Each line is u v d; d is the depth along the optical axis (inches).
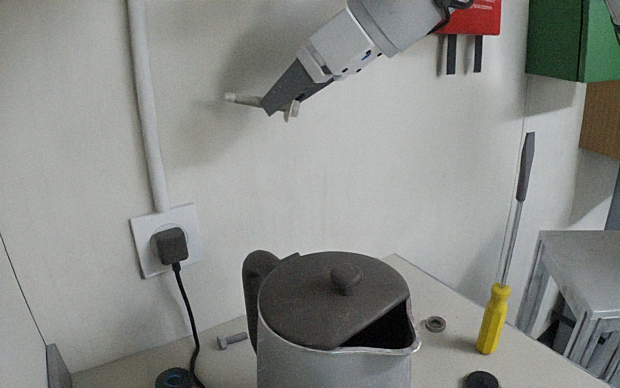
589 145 43.95
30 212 15.47
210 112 18.98
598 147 42.91
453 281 36.60
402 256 30.76
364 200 26.53
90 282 17.99
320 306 11.00
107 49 15.42
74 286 17.56
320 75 14.32
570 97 40.35
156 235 18.54
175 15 16.56
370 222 27.51
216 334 22.12
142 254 18.81
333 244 26.21
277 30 19.50
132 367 19.40
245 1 18.11
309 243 25.04
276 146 21.60
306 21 20.20
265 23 19.03
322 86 17.07
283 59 20.20
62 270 17.01
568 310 57.42
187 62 17.58
